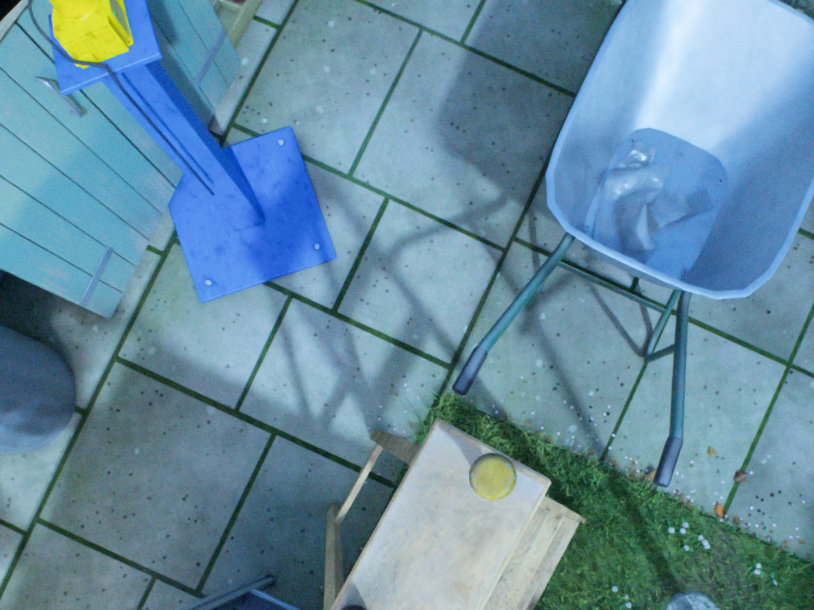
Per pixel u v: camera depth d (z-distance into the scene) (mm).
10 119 1134
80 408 1743
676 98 1421
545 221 1792
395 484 1715
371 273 1775
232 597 1416
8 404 1476
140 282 1761
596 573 1718
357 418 1757
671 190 1459
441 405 1722
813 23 1228
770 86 1337
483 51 1810
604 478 1763
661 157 1462
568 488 1760
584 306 1784
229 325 1761
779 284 1798
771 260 1213
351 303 1770
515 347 1775
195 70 1579
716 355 1785
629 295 1663
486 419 1764
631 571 1733
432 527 654
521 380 1771
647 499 1763
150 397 1747
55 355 1703
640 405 1775
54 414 1656
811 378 1788
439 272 1779
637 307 1787
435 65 1806
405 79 1802
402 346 1769
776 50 1288
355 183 1786
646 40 1319
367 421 1757
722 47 1320
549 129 1804
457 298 1777
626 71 1337
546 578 1530
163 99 1190
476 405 1765
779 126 1356
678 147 1463
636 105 1430
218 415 1749
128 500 1734
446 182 1791
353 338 1766
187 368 1753
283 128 1776
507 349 1774
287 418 1753
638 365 1780
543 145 1801
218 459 1744
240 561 1733
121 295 1703
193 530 1734
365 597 649
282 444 1749
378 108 1796
